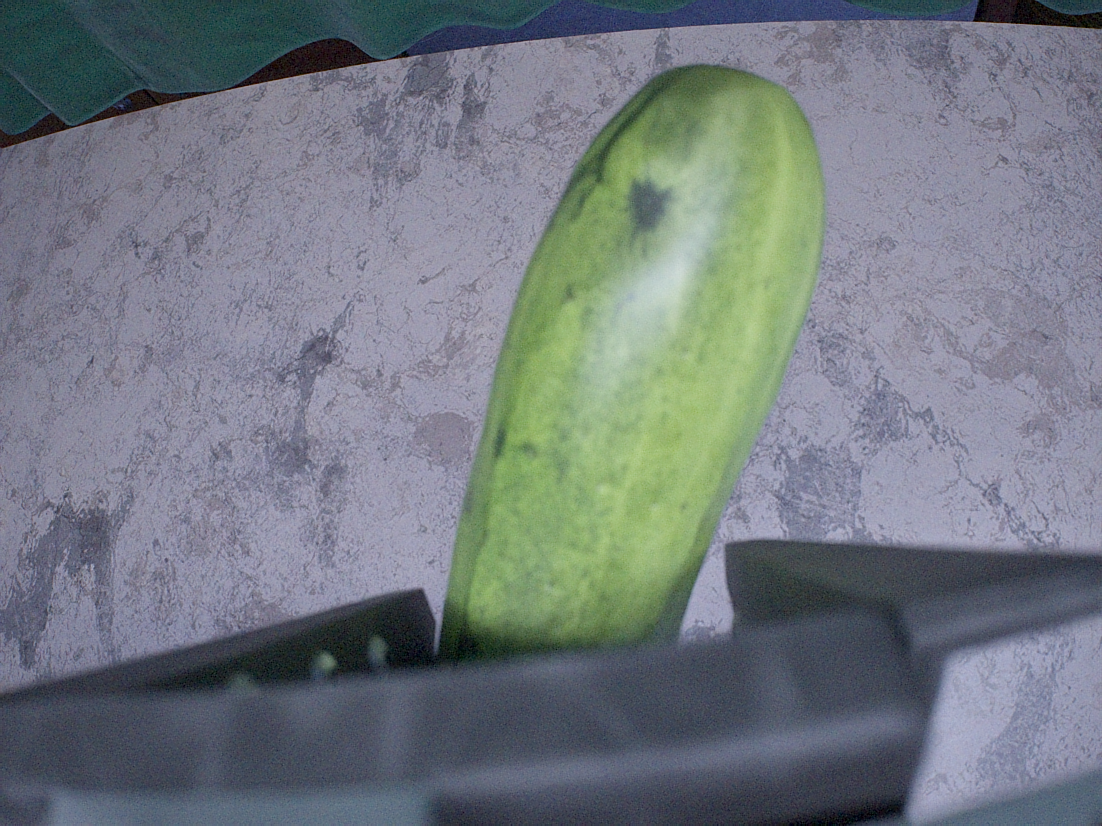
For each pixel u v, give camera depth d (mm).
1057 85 434
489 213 488
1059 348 390
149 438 495
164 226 548
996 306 404
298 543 450
